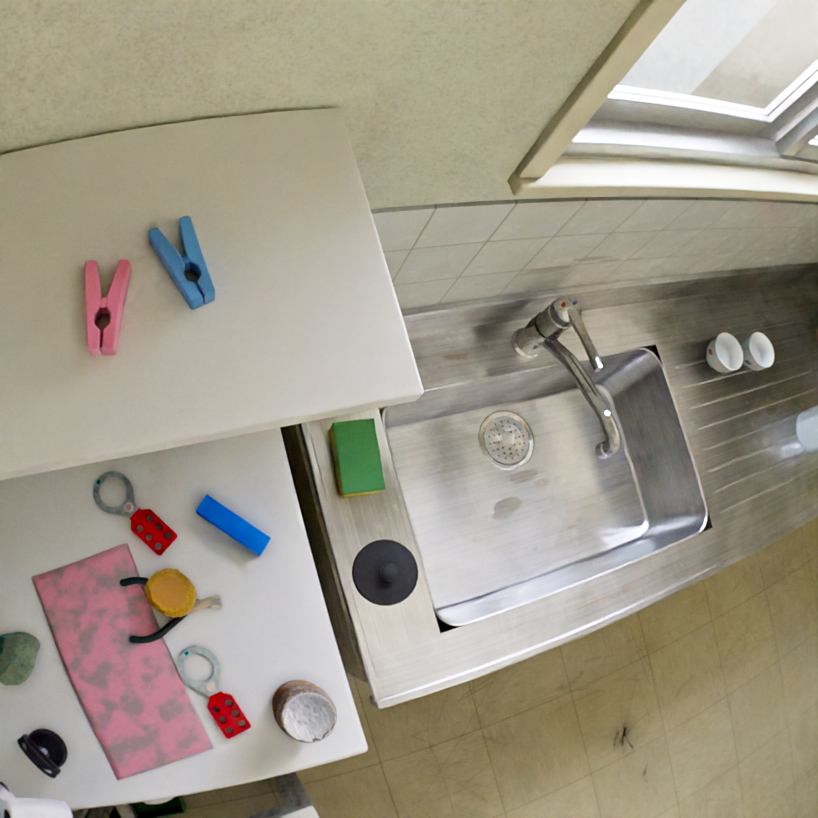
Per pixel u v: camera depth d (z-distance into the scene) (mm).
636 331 1172
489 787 1606
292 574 795
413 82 472
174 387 379
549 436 1248
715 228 931
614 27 443
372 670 864
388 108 498
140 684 697
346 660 990
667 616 1917
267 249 423
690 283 1158
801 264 1275
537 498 1202
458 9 399
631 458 1280
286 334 408
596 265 973
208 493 797
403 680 874
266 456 832
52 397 355
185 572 759
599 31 446
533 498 1200
